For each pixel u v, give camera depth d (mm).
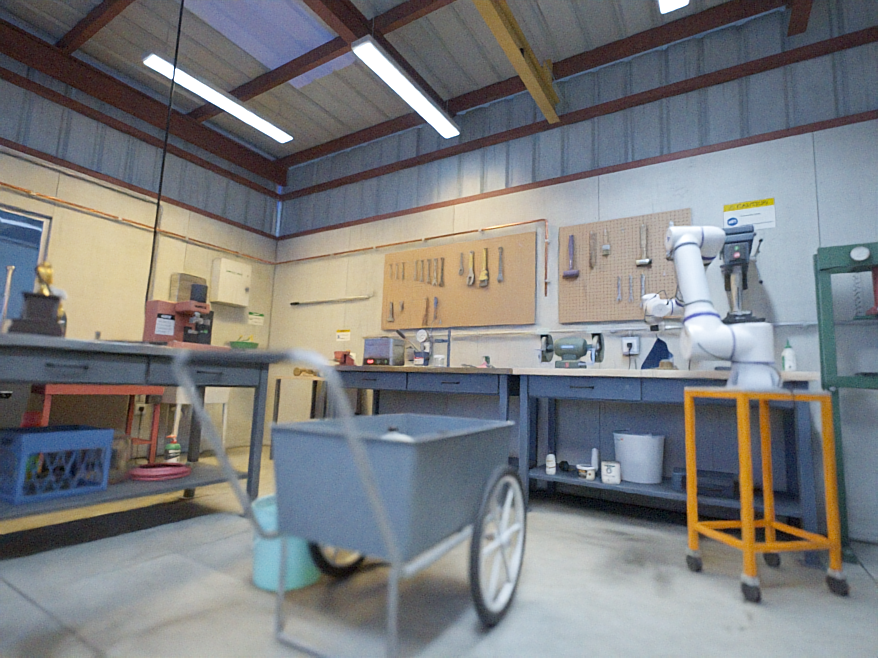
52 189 3652
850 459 2554
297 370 4381
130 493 2060
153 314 2588
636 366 2936
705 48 3297
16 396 2958
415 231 4401
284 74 3851
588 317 3398
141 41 3678
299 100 4376
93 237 3883
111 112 4092
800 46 2982
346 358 3858
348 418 948
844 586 1773
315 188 5265
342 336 4739
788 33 2933
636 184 3356
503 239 3857
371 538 1220
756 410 2808
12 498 1815
